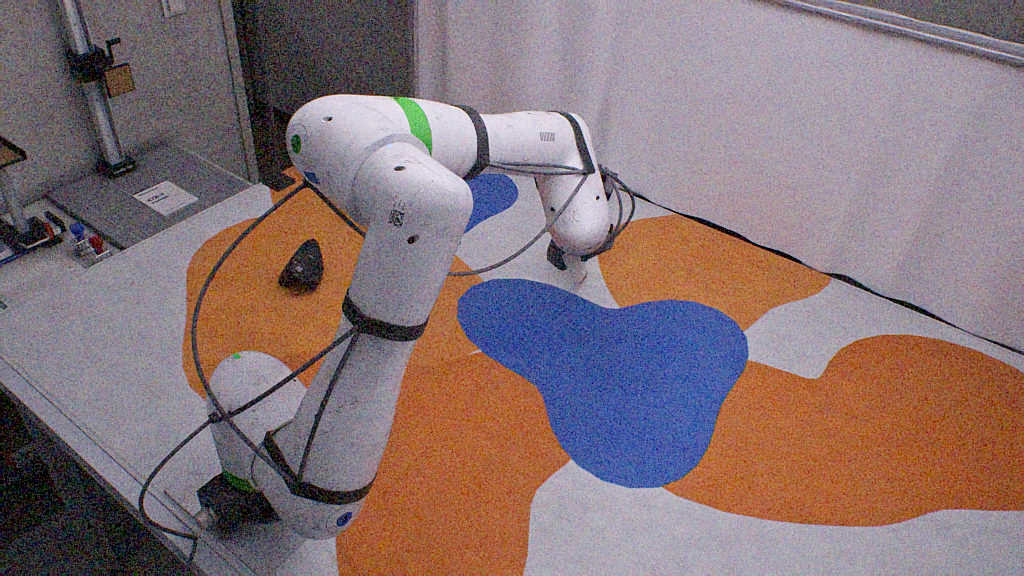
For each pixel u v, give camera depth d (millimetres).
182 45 2205
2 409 2069
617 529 1204
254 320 1544
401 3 2936
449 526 1195
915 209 1563
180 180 2101
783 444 1354
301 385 1097
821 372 1500
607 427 1366
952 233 1553
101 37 2006
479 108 2195
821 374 1495
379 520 1198
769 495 1267
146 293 1594
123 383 1396
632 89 1845
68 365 1425
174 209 1983
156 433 1311
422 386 1423
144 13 2073
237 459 1029
